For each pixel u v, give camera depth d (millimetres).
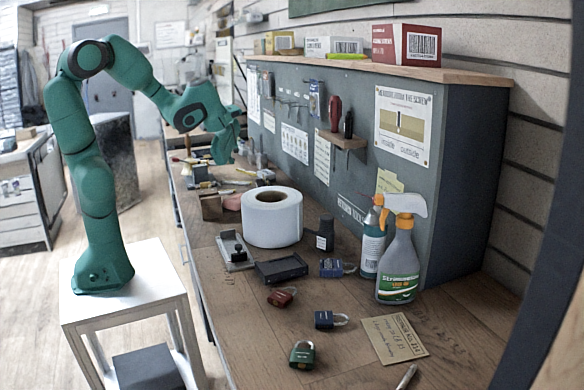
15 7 3713
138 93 5690
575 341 233
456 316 686
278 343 640
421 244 742
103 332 1806
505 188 736
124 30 5222
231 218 1110
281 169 1507
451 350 602
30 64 4195
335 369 581
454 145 662
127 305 985
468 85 627
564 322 245
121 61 929
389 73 729
